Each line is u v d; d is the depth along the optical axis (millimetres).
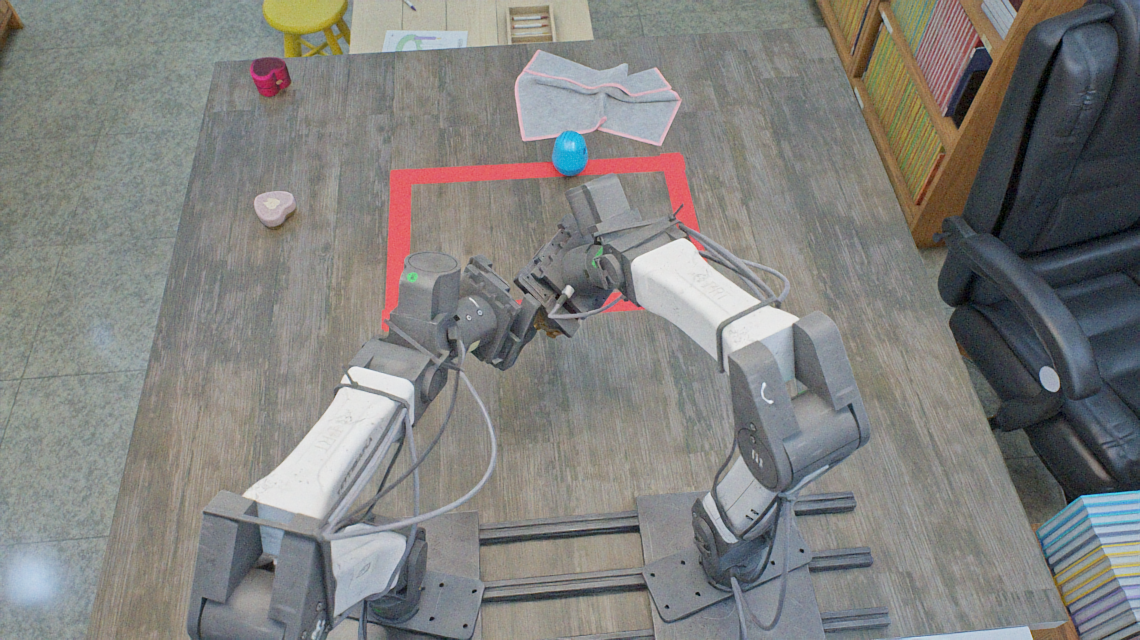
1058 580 1318
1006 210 1647
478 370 1205
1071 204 1606
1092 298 1737
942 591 1030
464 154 1446
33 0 3088
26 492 2017
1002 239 1631
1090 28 1378
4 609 1864
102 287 2358
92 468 2052
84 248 2436
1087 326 1689
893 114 2487
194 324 1249
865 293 1282
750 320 698
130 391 2172
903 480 1111
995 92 1960
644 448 1137
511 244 1335
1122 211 1658
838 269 1307
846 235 1346
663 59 1586
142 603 1021
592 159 1439
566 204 1382
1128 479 1473
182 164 2624
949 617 1013
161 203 2534
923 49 2282
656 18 3033
